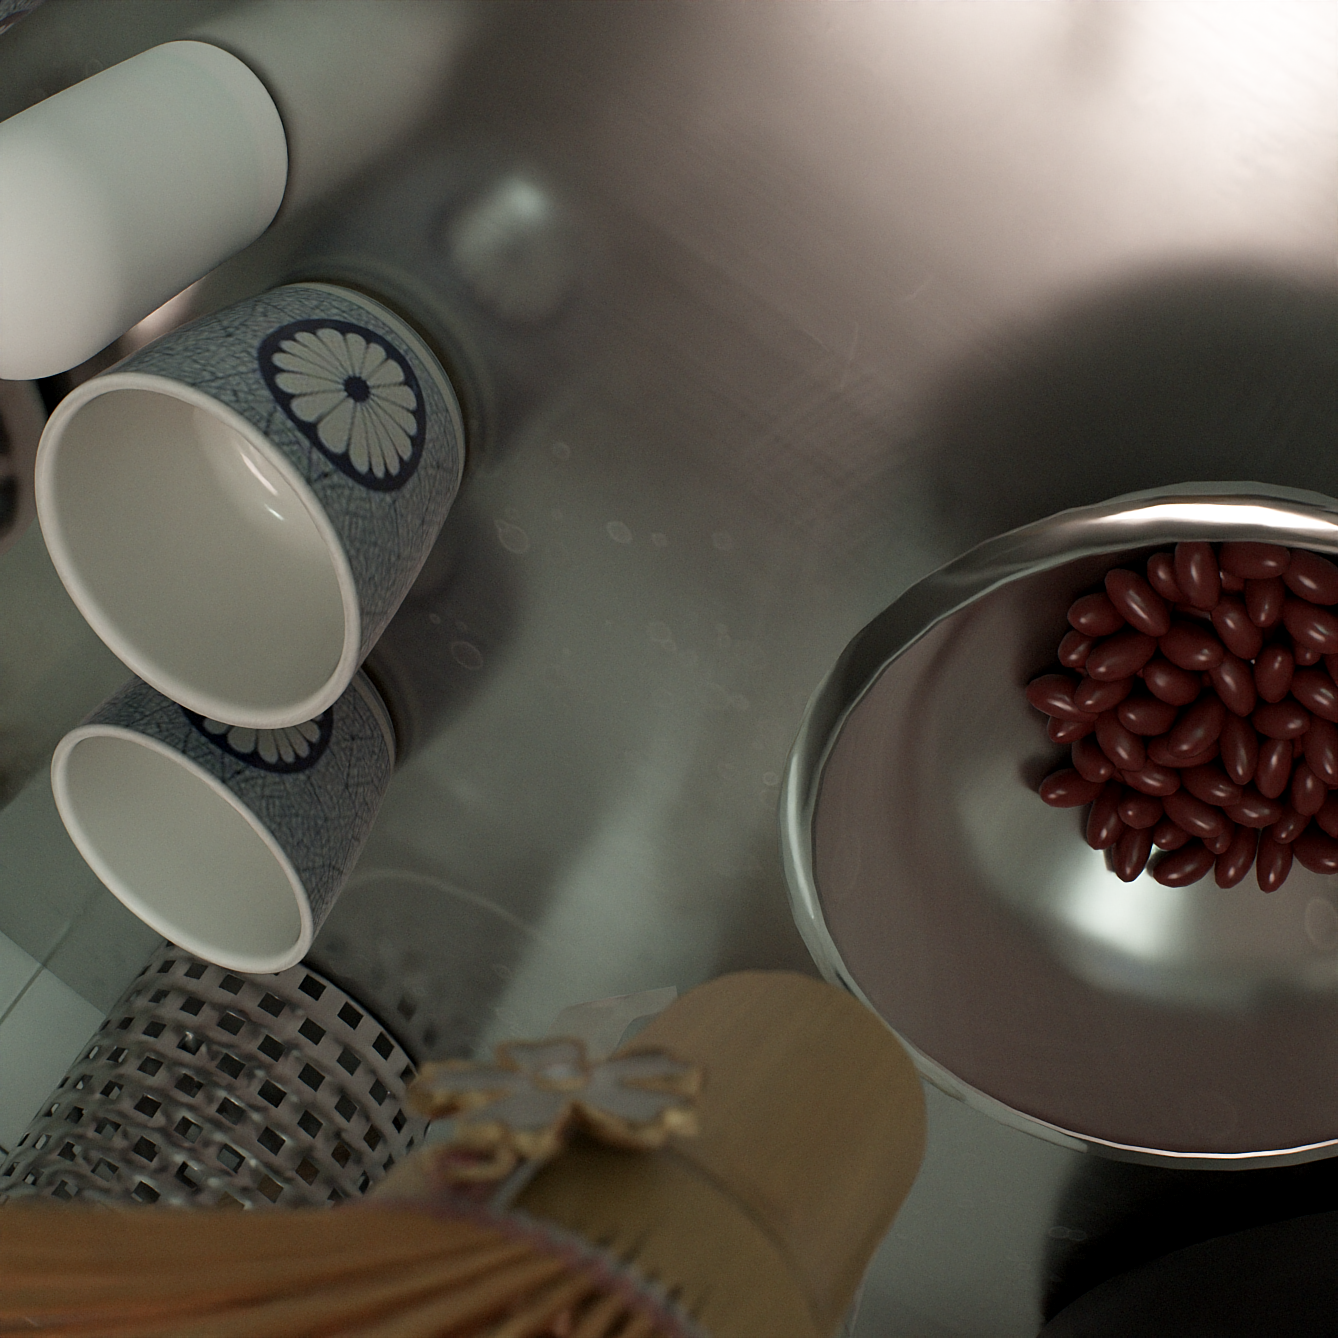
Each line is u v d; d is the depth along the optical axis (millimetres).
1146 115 206
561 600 321
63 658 414
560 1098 56
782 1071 75
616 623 319
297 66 258
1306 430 229
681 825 353
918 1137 86
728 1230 54
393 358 273
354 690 352
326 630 299
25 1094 539
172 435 301
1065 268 230
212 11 255
